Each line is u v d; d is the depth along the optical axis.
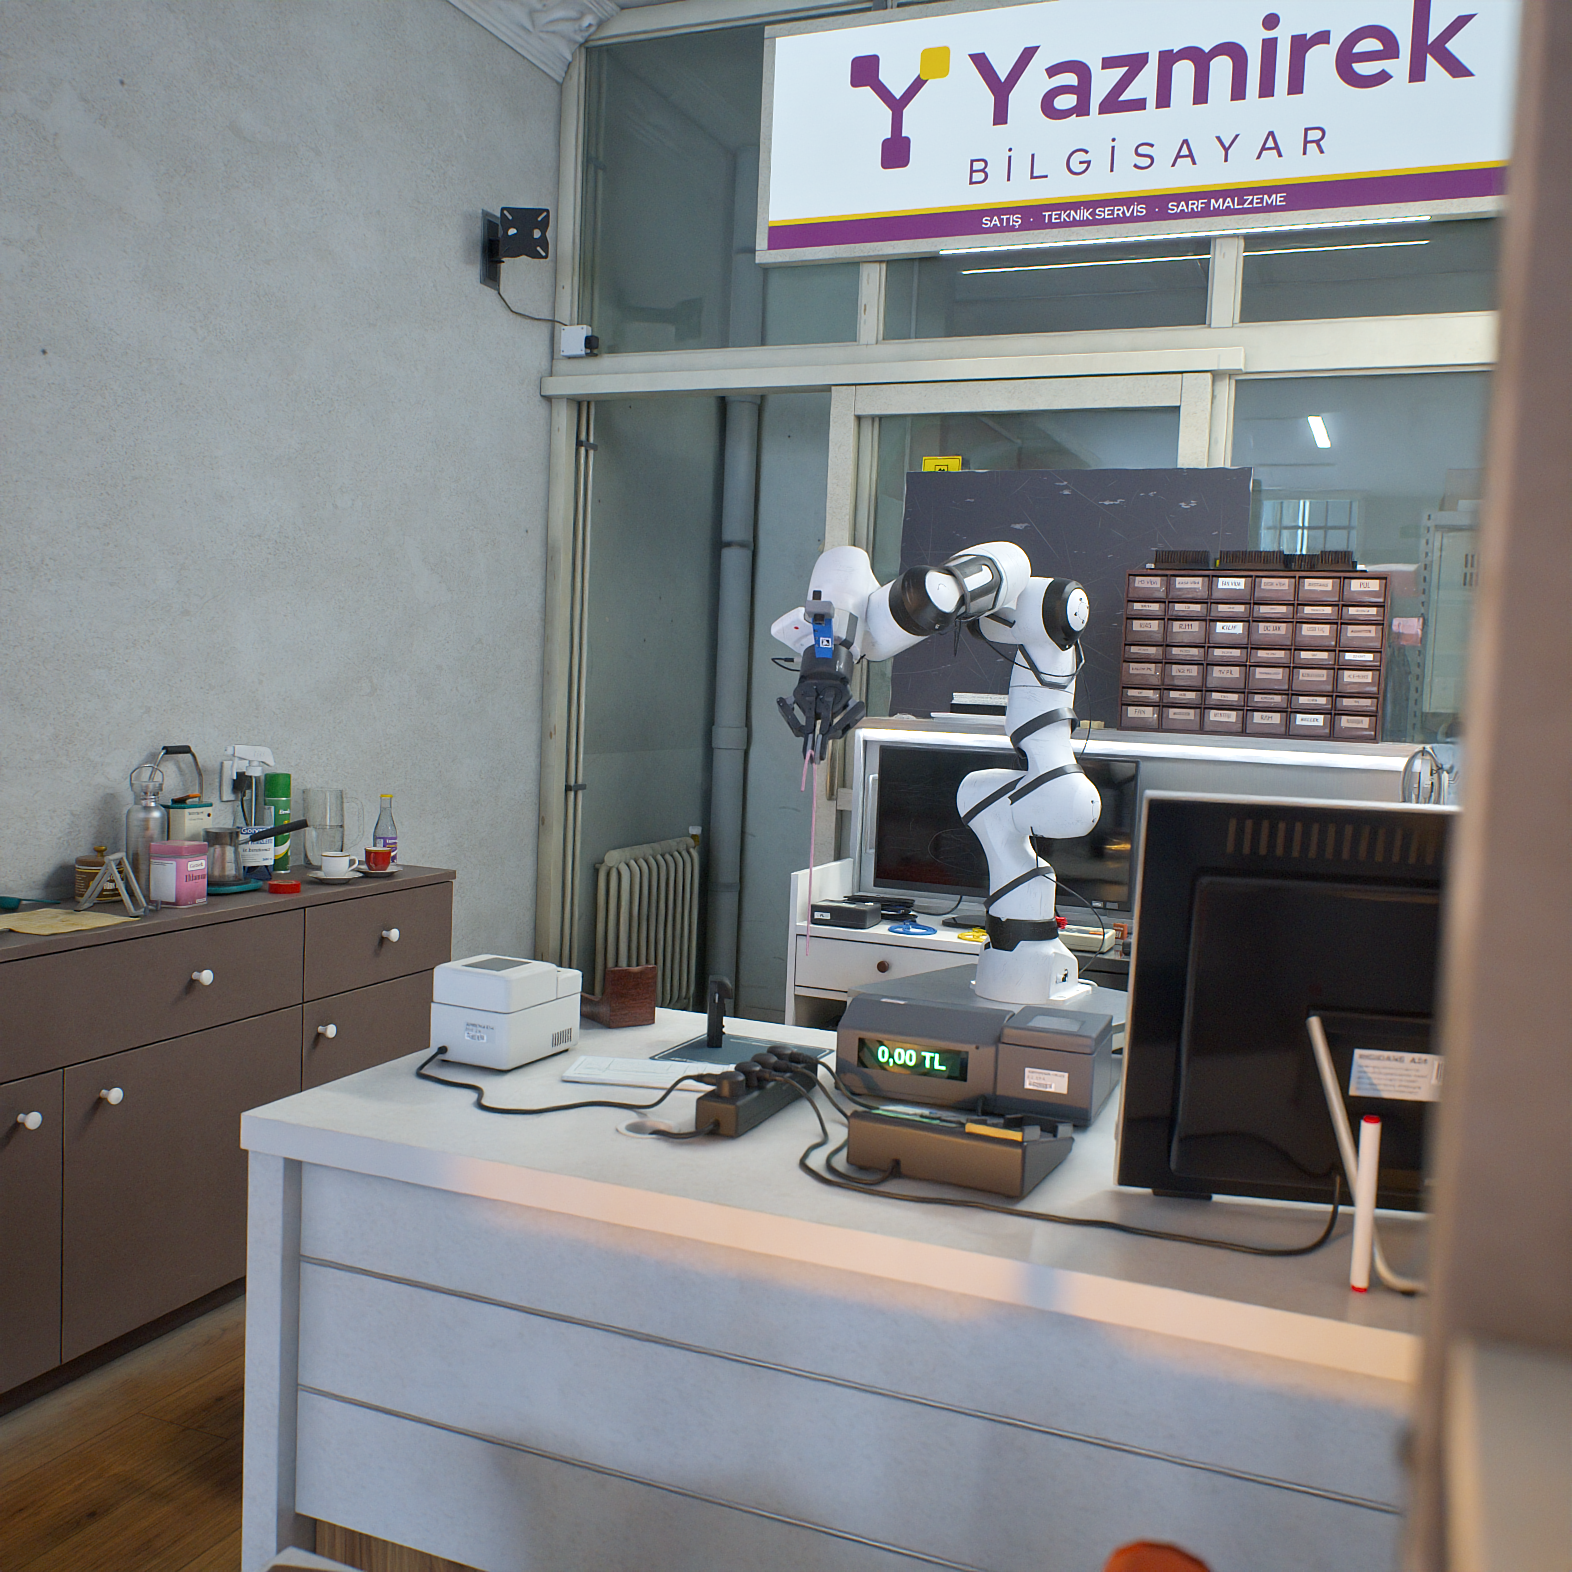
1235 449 8.658
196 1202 2.757
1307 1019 1.442
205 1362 2.685
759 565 5.354
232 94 3.086
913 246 3.768
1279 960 1.435
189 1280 2.754
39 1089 2.419
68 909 2.700
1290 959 1.433
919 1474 1.451
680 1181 1.539
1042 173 3.642
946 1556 1.444
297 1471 1.747
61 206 2.724
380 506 3.609
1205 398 3.537
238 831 2.979
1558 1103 0.270
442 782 3.915
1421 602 4.684
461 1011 1.935
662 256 4.824
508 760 4.194
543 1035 1.978
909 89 3.759
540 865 4.363
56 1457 2.349
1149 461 8.846
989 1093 1.811
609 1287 1.573
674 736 5.128
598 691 4.631
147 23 2.875
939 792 3.411
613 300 4.558
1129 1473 1.372
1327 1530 1.308
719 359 4.064
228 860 2.961
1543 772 0.268
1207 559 3.327
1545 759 0.268
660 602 4.969
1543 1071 0.271
